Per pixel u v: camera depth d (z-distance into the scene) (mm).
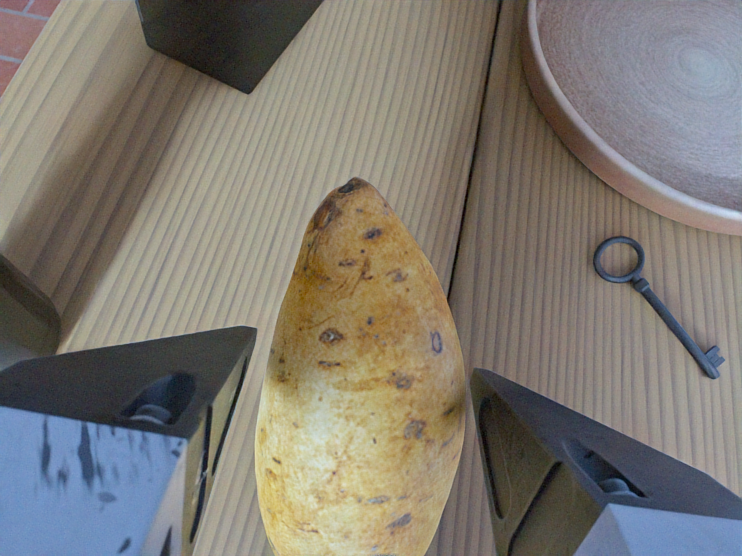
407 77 258
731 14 283
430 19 273
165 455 60
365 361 108
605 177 236
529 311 219
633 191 231
